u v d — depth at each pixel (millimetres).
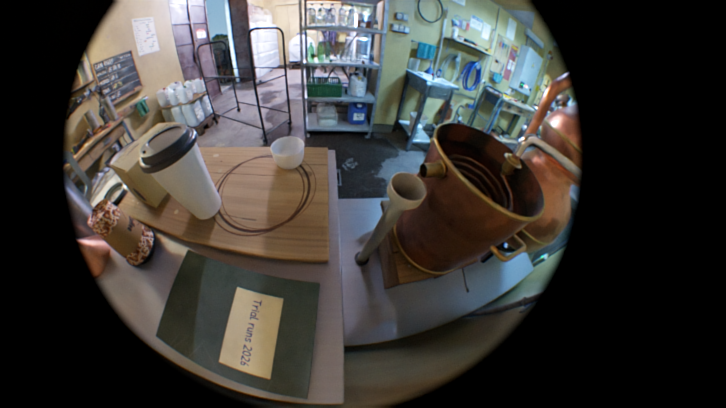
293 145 342
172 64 1892
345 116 2195
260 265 194
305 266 197
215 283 153
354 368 179
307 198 272
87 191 165
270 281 167
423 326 294
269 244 207
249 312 132
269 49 5264
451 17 1162
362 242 556
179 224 211
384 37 1251
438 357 137
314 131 2110
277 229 226
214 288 148
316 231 226
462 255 208
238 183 293
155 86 1650
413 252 305
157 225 199
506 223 131
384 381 110
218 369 66
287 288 162
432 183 243
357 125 2004
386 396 69
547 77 2046
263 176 309
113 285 92
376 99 1672
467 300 317
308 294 157
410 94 1862
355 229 599
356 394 85
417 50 1449
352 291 419
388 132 2097
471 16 1080
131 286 110
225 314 125
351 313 363
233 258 196
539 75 1127
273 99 3082
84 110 594
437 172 211
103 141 723
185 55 2188
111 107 789
